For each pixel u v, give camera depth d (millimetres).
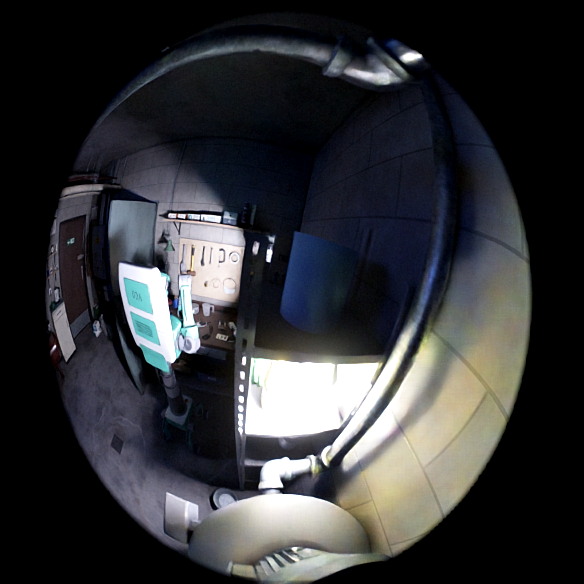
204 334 1436
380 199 470
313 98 605
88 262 978
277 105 739
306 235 351
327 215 986
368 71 58
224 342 1437
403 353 250
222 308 1900
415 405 244
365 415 309
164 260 1584
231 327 1617
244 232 1676
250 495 824
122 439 528
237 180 1467
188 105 565
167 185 1285
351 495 293
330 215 936
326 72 86
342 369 608
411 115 210
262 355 306
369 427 304
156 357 755
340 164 821
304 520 180
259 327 360
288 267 417
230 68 315
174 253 1589
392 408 314
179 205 1417
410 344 238
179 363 1741
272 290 597
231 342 1470
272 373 451
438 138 113
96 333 1186
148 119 459
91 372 692
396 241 398
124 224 805
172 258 1602
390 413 314
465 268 166
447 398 162
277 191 1580
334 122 810
